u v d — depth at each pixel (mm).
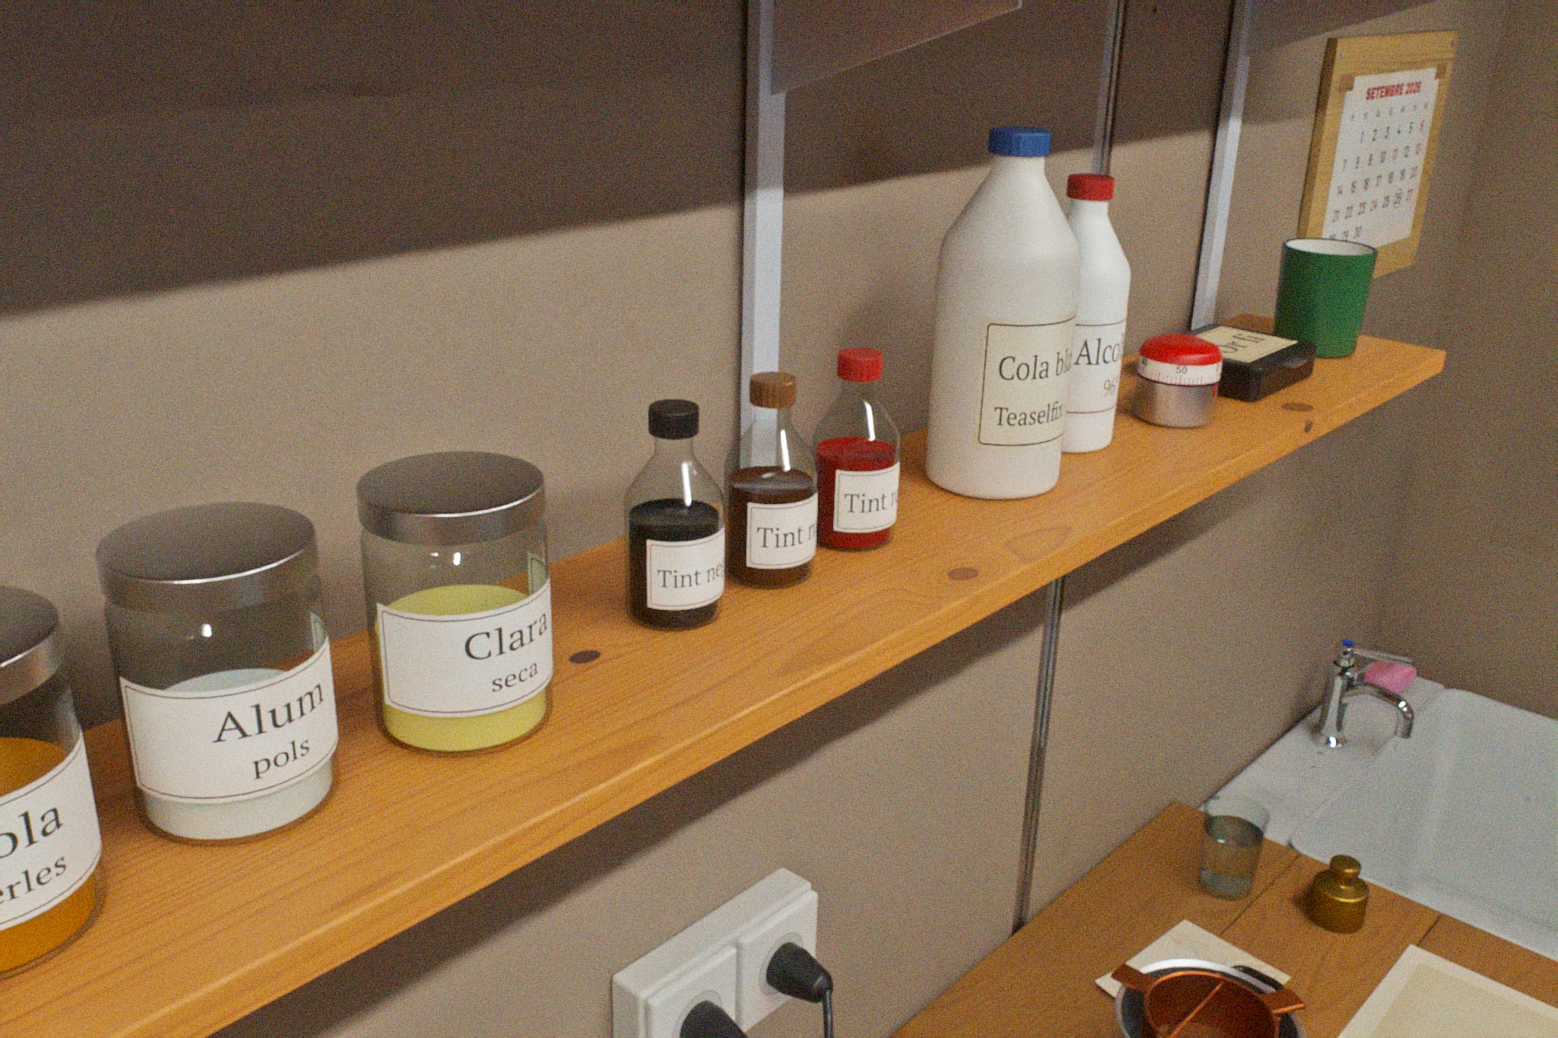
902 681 1191
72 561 639
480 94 733
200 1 616
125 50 598
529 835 591
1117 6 1165
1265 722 1901
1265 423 1118
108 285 619
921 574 832
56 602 639
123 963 502
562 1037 984
